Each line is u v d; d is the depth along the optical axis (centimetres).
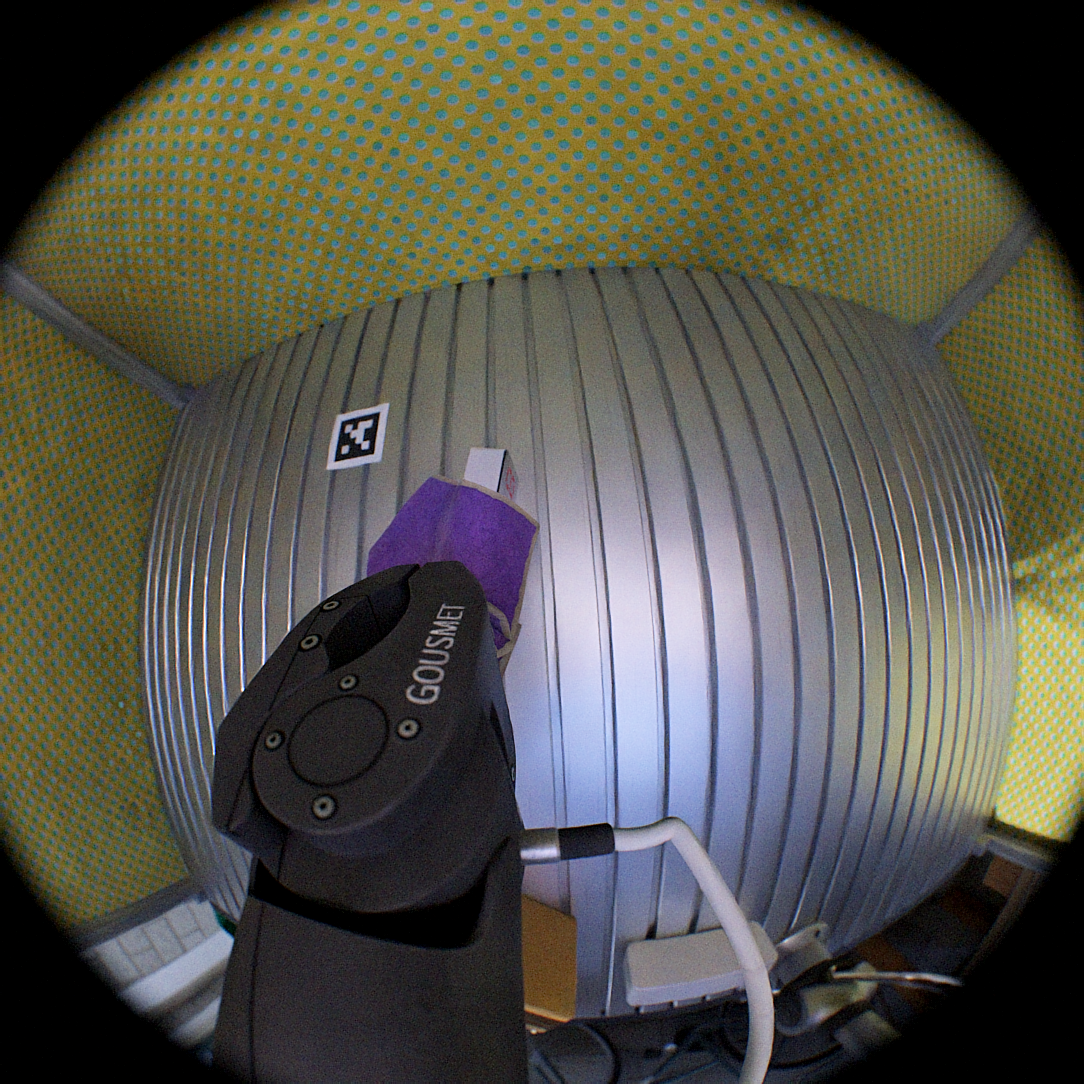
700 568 28.0
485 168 21.2
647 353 31.6
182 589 32.9
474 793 5.7
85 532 23.7
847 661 23.3
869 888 15.5
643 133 16.4
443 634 8.5
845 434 28.0
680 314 32.5
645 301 33.2
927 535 24.0
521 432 31.0
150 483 37.3
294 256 26.3
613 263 34.5
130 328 22.1
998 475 21.6
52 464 16.1
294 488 33.0
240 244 21.2
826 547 25.7
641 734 24.7
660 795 24.4
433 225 27.6
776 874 19.8
